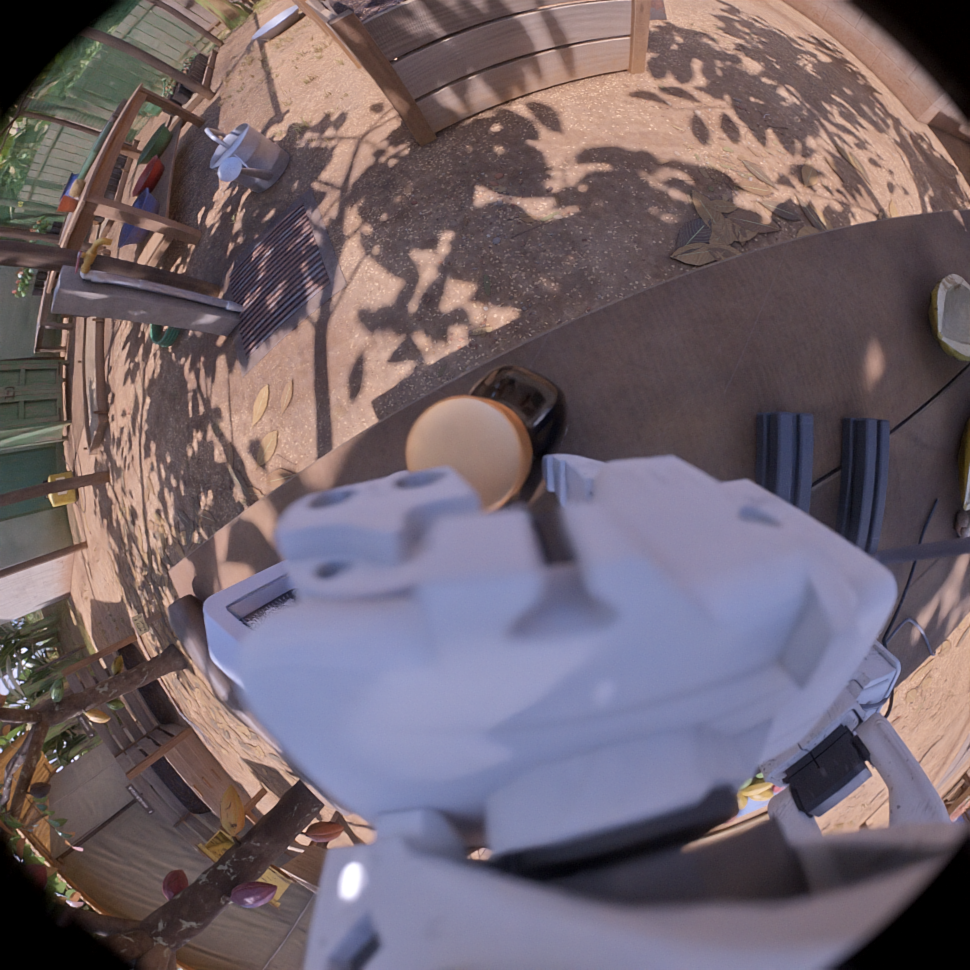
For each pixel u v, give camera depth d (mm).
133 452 1383
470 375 222
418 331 859
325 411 963
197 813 1640
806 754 69
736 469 189
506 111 680
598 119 624
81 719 1185
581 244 724
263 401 1018
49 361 1604
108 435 1515
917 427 130
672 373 191
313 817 684
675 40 417
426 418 86
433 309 841
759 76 365
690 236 643
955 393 102
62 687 633
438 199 785
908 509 142
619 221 688
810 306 153
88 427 1577
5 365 959
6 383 1016
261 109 871
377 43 334
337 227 870
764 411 178
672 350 189
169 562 1382
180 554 1324
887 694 78
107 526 1728
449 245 802
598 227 705
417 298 846
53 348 1769
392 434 242
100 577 2084
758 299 166
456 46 406
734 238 607
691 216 633
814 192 477
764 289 163
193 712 1795
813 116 347
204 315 853
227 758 1816
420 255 825
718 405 186
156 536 1392
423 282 835
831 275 141
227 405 1078
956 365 96
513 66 512
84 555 2274
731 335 176
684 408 193
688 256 656
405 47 373
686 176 606
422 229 811
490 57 466
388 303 867
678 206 636
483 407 83
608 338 198
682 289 180
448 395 228
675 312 184
